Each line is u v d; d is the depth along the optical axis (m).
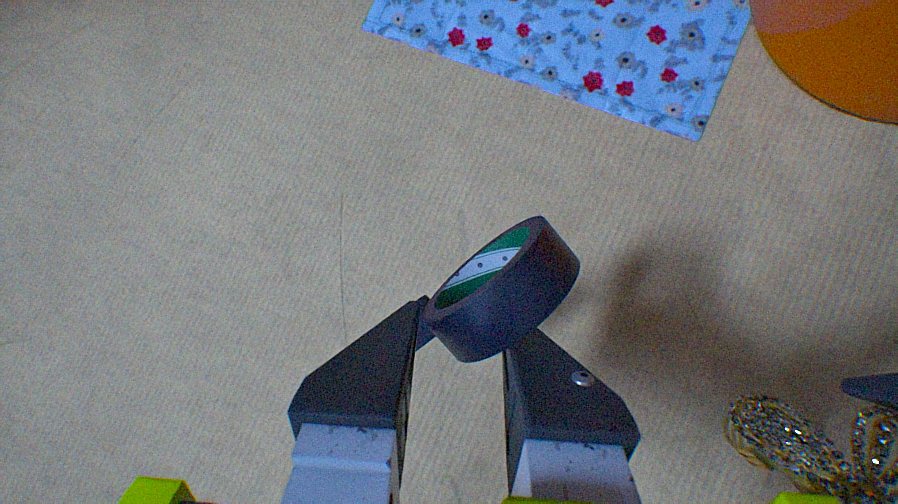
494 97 0.297
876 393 0.123
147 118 0.340
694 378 0.255
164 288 0.319
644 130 0.278
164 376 0.309
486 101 0.298
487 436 0.269
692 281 0.262
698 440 0.251
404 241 0.294
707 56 0.277
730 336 0.255
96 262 0.331
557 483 0.087
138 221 0.330
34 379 0.326
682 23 0.283
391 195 0.300
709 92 0.274
